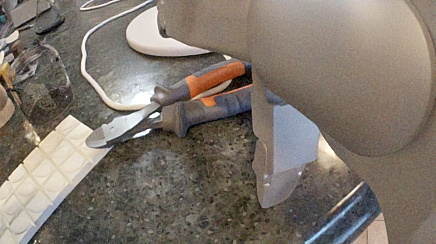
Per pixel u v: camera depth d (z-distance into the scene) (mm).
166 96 220
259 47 67
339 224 156
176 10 107
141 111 216
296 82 55
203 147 203
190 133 215
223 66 245
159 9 166
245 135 209
